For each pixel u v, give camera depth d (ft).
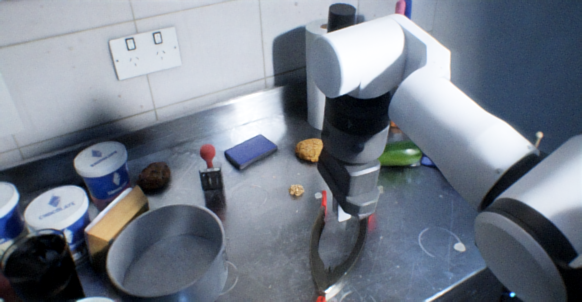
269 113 3.676
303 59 3.723
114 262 2.193
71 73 2.880
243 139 3.412
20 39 2.653
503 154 1.143
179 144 3.393
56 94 2.894
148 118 3.283
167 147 3.354
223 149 3.311
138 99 3.180
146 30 2.988
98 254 2.273
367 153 1.716
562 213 0.920
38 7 2.624
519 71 5.345
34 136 2.946
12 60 2.683
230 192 2.875
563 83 5.978
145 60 3.048
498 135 1.176
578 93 6.307
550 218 0.919
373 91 1.571
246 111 3.555
